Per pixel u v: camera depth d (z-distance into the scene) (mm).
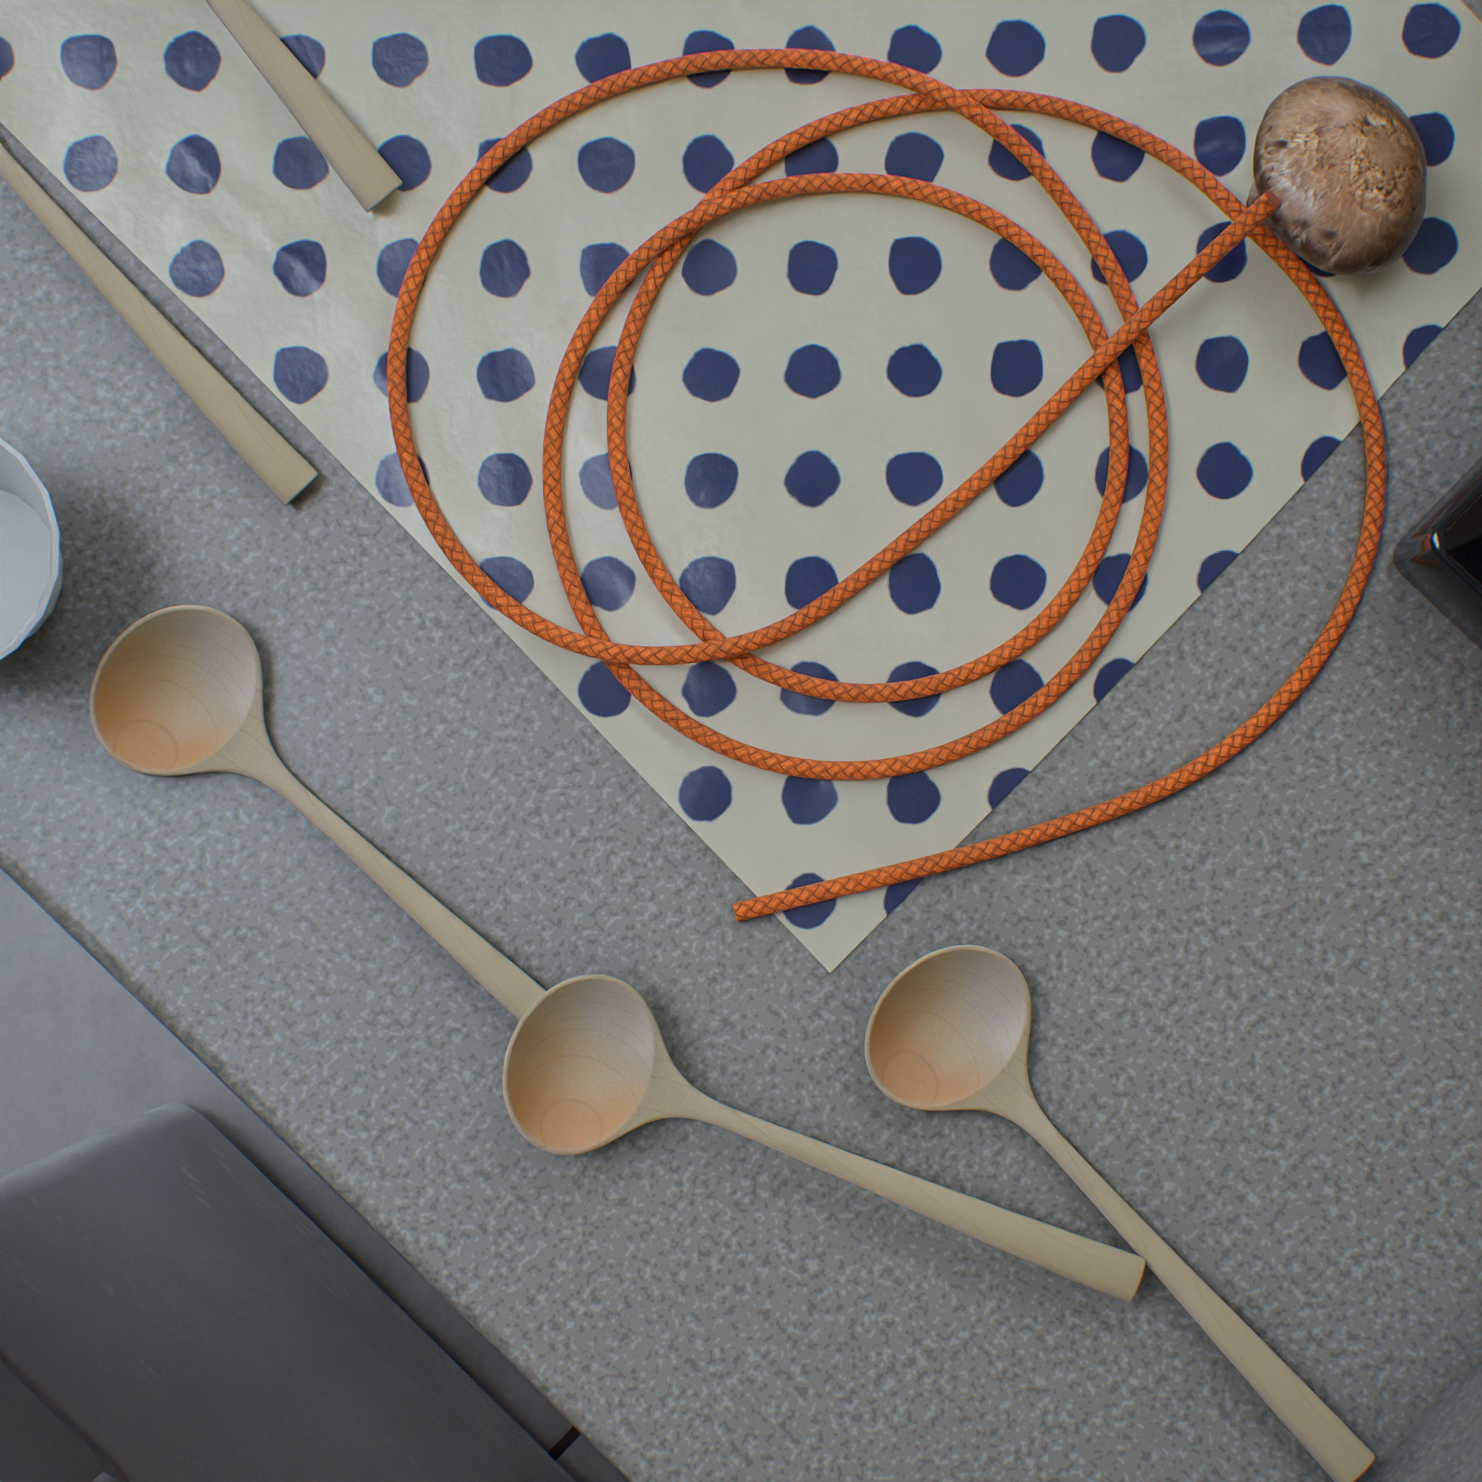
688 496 813
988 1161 808
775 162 813
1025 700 811
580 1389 806
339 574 813
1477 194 815
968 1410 806
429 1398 1557
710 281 815
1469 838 810
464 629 812
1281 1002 809
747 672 808
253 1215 1580
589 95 811
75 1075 1716
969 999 805
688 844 811
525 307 814
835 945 809
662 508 813
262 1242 1545
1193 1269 807
